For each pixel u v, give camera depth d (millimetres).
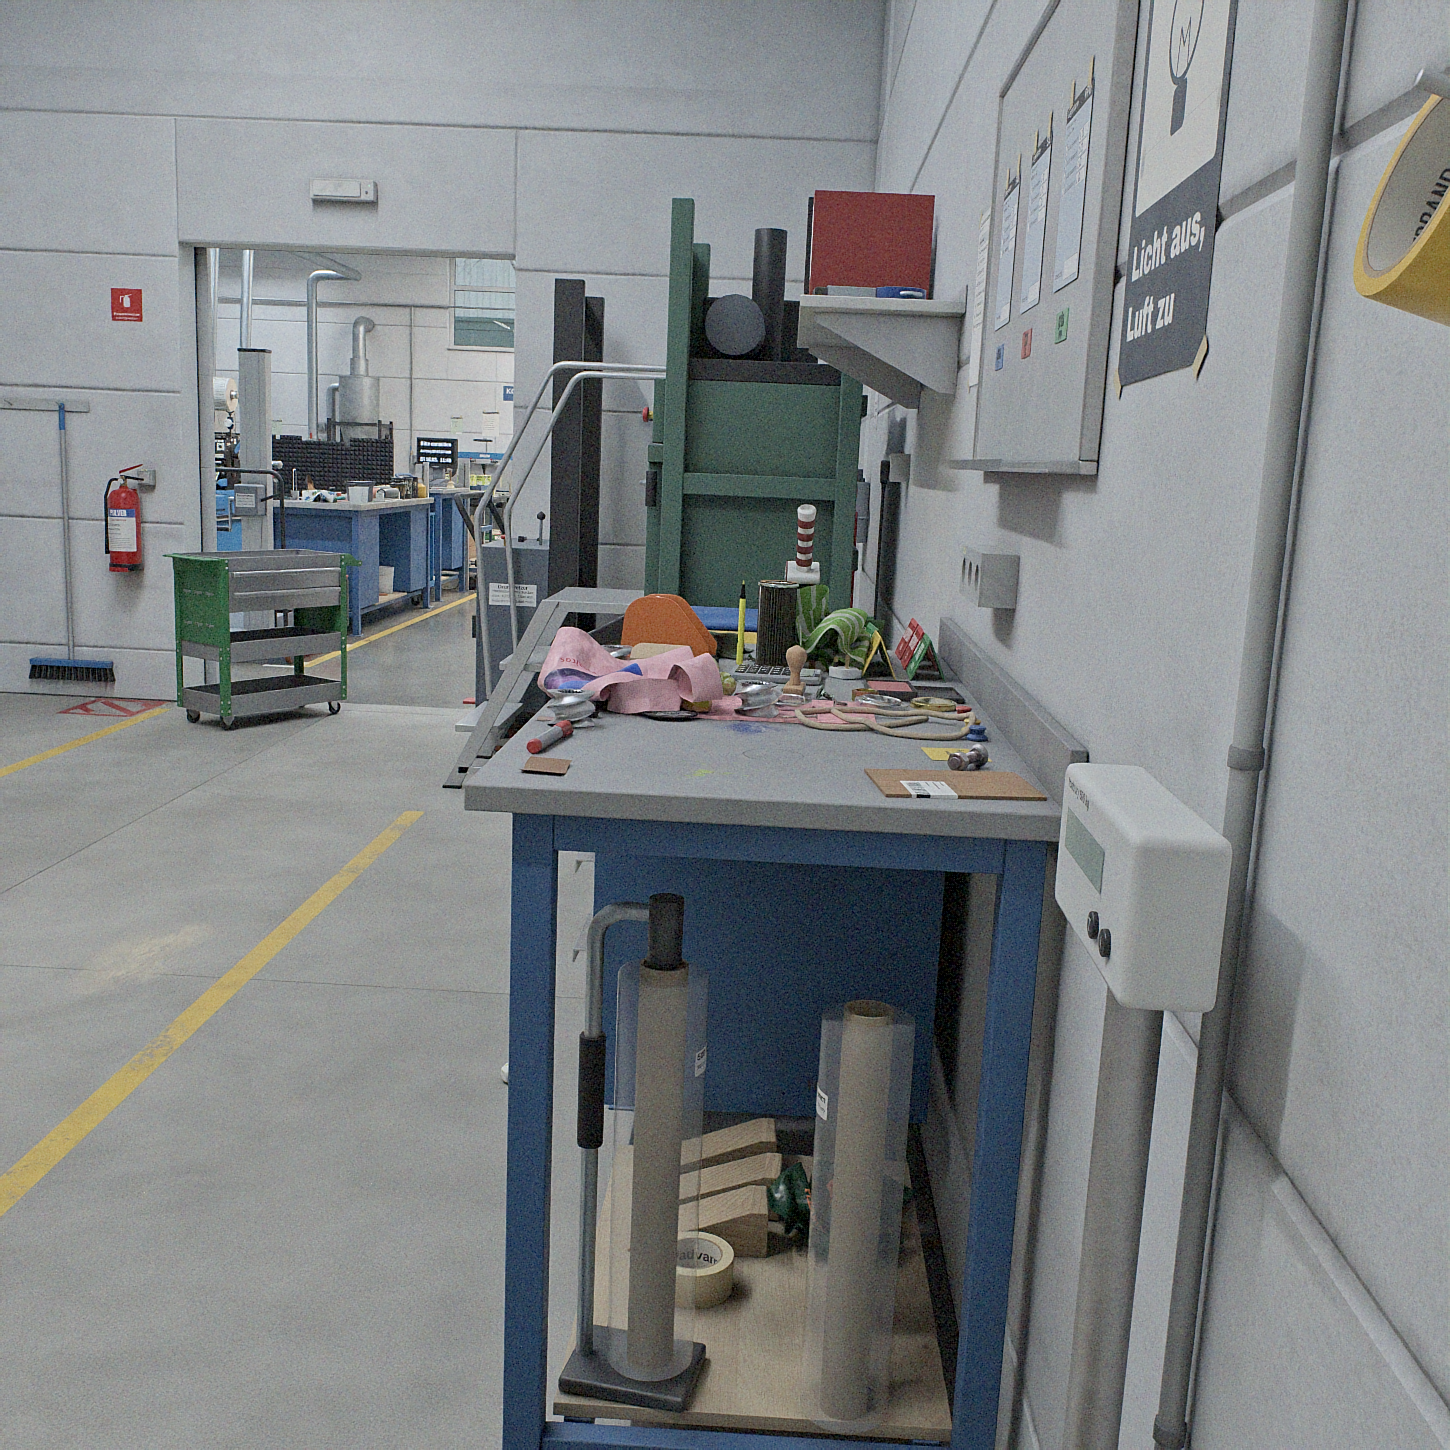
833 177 6489
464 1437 1896
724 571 4124
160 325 6735
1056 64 1787
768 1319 1892
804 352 4451
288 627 6983
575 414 5876
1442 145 612
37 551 6957
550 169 6533
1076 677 1552
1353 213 838
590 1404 1707
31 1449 1837
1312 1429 807
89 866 4318
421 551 11416
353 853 4581
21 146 6612
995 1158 1577
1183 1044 1099
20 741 6006
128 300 6717
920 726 1954
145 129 6575
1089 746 1470
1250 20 1054
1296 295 876
